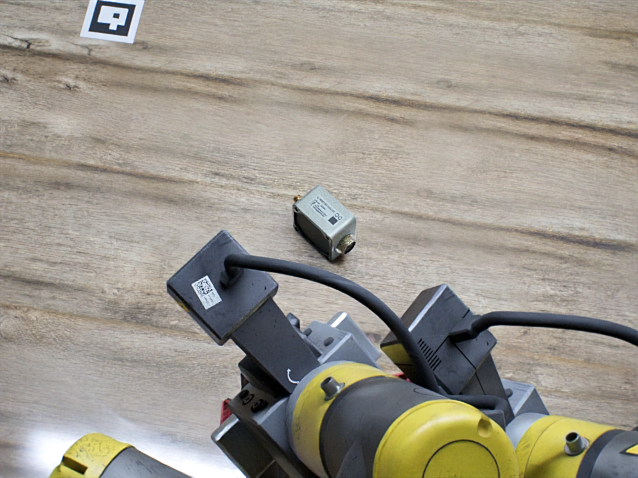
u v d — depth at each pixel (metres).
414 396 0.728
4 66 1.235
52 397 1.097
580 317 0.754
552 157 1.193
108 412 1.091
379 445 0.705
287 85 1.225
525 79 1.228
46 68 1.234
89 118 1.211
